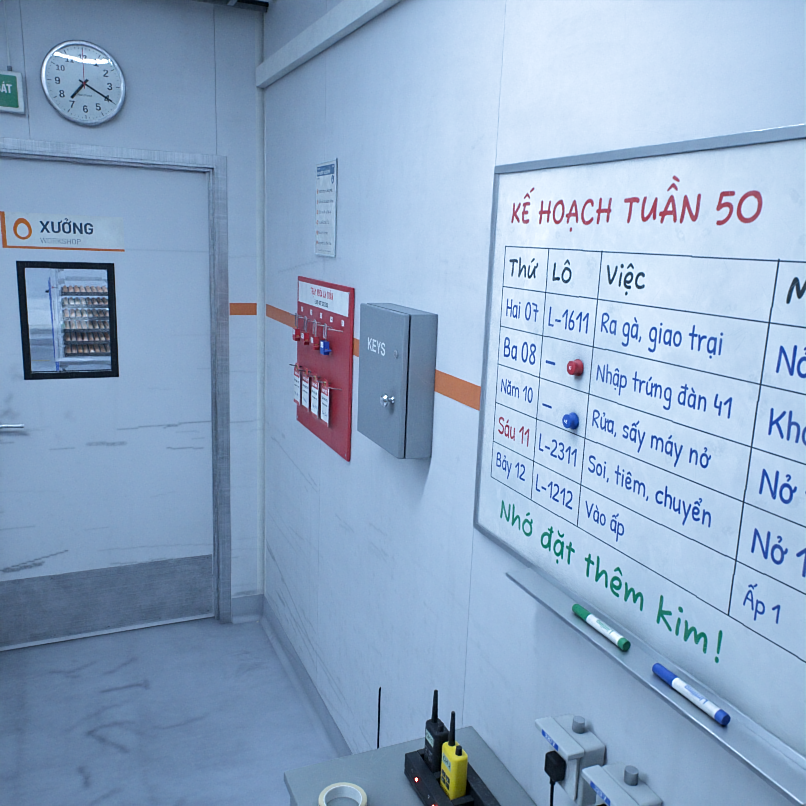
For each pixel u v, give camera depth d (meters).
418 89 1.931
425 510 2.017
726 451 1.064
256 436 3.615
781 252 0.969
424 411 1.929
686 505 1.137
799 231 0.945
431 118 1.873
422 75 1.907
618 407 1.264
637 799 1.238
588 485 1.348
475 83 1.673
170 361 3.456
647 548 1.218
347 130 2.407
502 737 1.707
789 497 0.976
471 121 1.697
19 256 3.141
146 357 3.413
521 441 1.539
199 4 3.152
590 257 1.312
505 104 1.567
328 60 2.535
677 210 1.125
